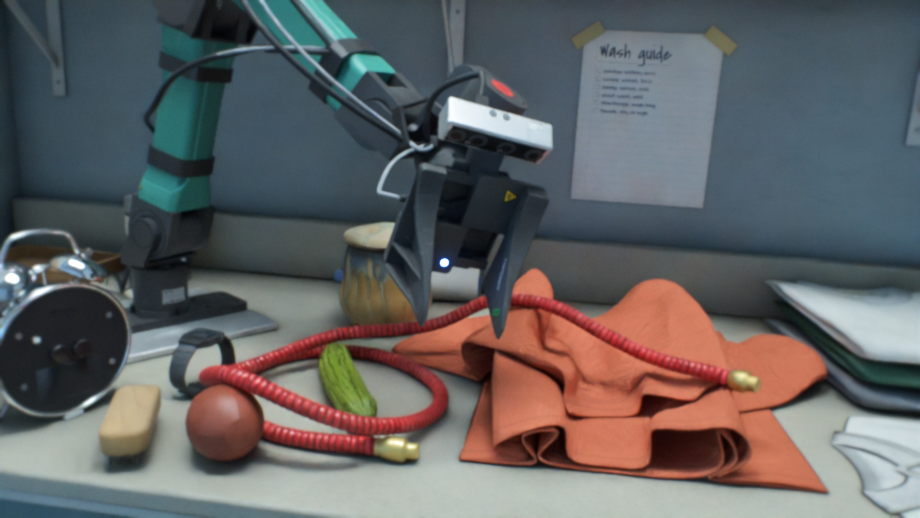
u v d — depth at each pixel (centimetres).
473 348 74.4
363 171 111.0
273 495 53.5
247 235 112.8
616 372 75.1
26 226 118.3
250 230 112.5
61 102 115.9
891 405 72.6
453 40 104.1
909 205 100.4
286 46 67.3
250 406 56.6
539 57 103.3
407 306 87.0
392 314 86.5
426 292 55.6
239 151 113.3
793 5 96.9
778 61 98.8
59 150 117.9
